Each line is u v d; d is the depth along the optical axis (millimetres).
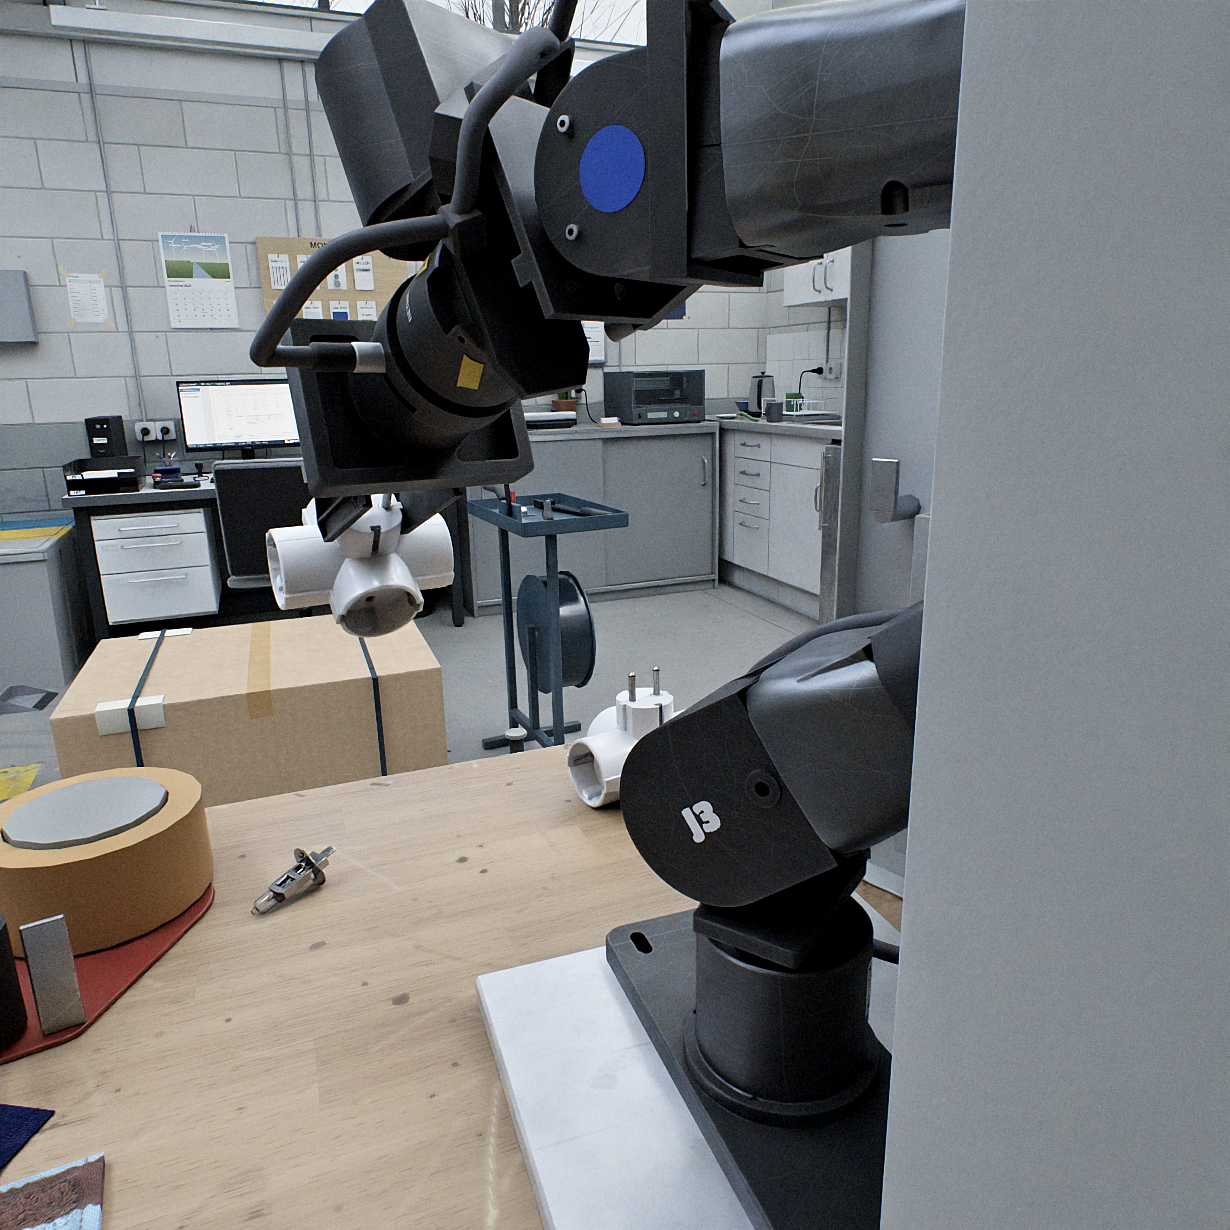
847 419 427
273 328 301
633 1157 294
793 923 291
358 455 384
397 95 290
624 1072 330
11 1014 363
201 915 453
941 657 105
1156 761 80
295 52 3718
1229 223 69
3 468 4050
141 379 4169
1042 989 96
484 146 274
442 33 292
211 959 421
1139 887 83
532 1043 346
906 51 205
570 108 263
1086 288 81
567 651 2493
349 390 374
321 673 1938
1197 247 71
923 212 222
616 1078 327
